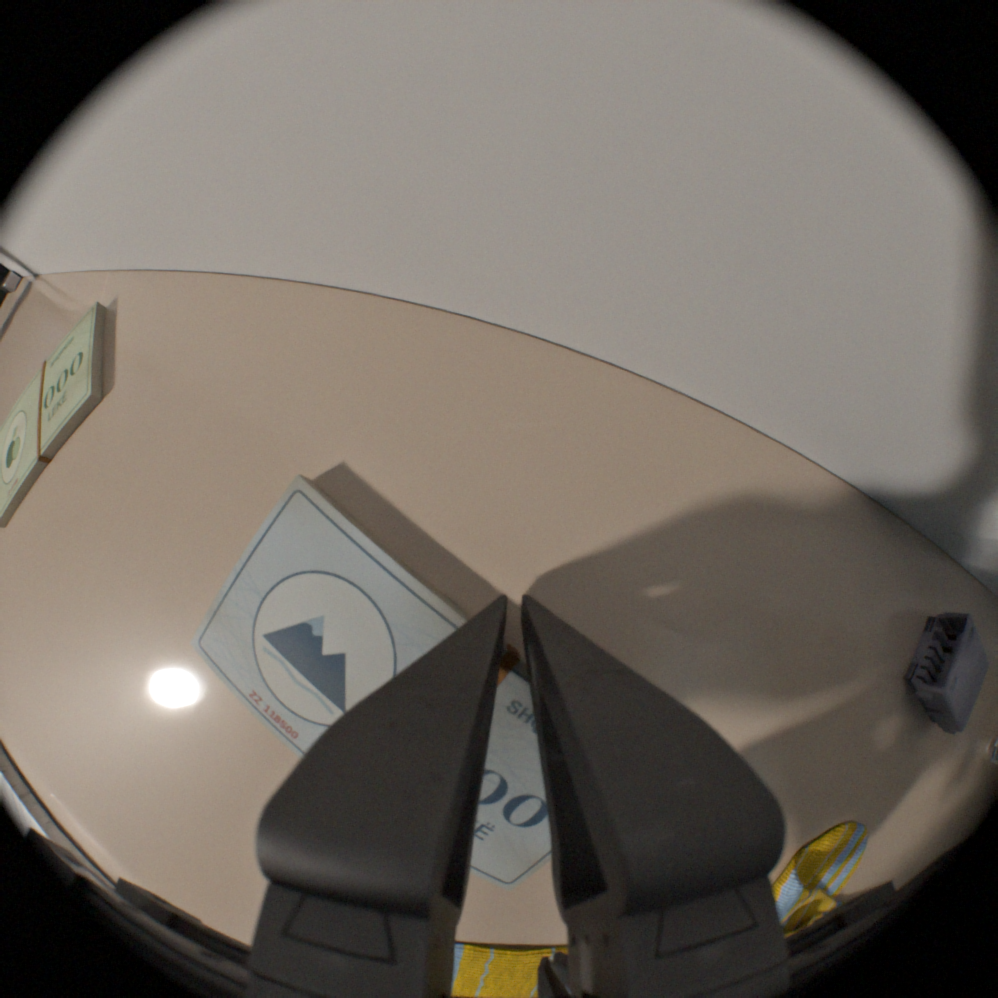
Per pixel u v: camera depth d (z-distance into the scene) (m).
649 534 0.109
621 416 0.113
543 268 0.084
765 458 0.112
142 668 0.101
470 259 0.089
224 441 0.112
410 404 0.114
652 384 0.115
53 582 0.104
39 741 0.089
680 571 0.107
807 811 0.093
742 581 0.107
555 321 0.104
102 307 0.119
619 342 0.103
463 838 0.053
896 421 0.069
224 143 0.053
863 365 0.061
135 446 0.112
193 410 0.114
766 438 0.113
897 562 0.107
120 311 0.122
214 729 0.099
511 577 0.107
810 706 0.100
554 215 0.066
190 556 0.107
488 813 0.089
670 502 0.110
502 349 0.116
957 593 0.104
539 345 0.116
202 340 0.118
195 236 0.095
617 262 0.073
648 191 0.052
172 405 0.114
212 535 0.108
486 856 0.087
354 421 0.113
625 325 0.094
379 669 0.095
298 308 0.119
